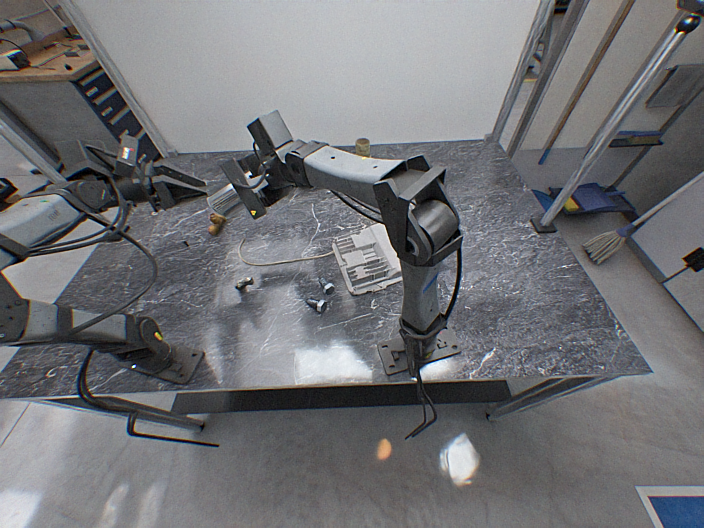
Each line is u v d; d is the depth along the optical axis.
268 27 0.891
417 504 1.136
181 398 1.204
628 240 1.928
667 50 0.504
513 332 0.664
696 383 1.383
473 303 0.716
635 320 1.596
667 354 1.473
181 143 1.193
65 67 2.019
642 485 1.152
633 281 1.758
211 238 0.895
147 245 0.885
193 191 0.626
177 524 1.125
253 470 1.224
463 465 1.210
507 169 1.072
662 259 1.719
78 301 0.762
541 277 0.759
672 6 1.228
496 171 1.067
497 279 0.759
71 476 1.236
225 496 1.173
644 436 1.255
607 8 1.228
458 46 0.946
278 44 0.927
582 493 1.142
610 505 1.117
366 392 1.192
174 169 0.623
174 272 0.813
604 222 2.085
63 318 0.404
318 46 0.934
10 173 2.780
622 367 0.607
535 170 1.899
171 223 0.946
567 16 1.255
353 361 0.634
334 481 1.191
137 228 0.936
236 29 0.893
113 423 1.360
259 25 0.886
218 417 1.358
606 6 1.222
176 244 0.884
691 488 1.140
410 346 0.568
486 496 1.145
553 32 5.107
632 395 1.358
